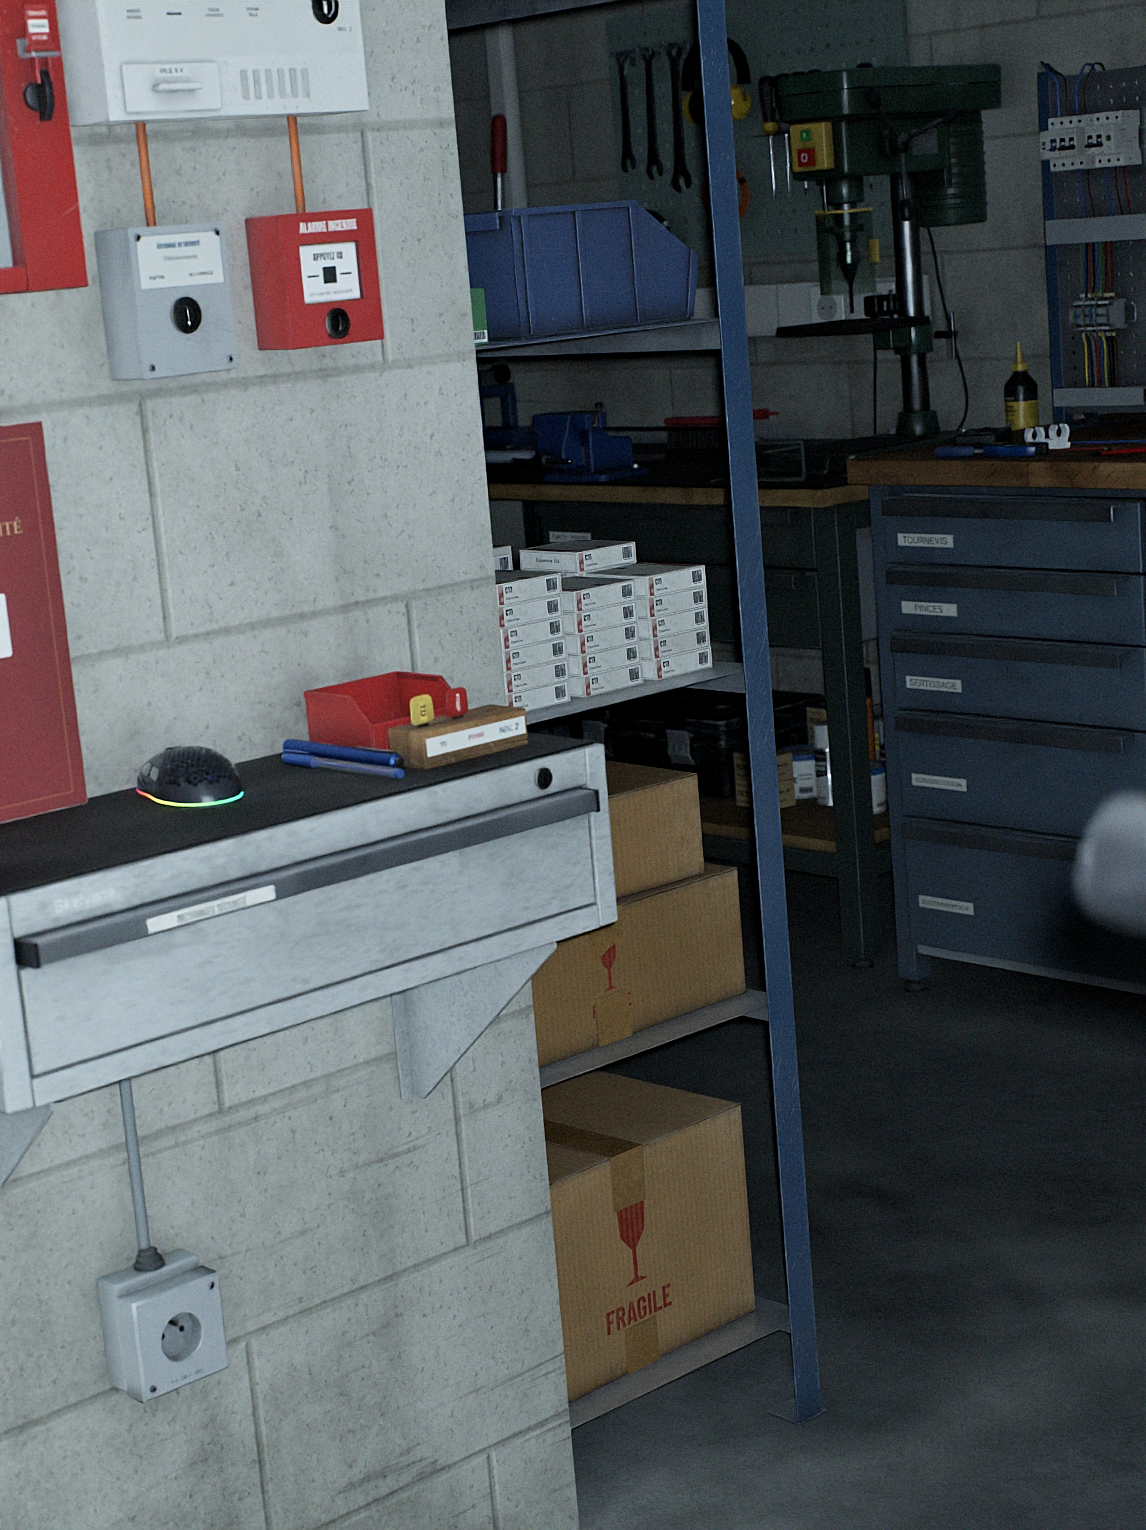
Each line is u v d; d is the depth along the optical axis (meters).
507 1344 2.495
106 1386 2.196
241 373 2.197
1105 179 4.365
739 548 2.753
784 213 5.311
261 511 2.223
